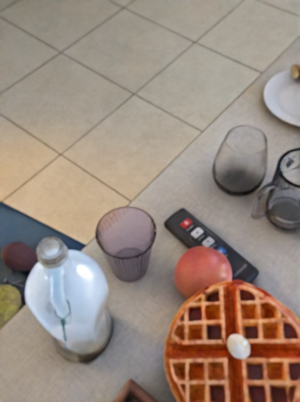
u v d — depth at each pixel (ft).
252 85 3.077
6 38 7.409
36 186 5.676
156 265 2.301
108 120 6.334
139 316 2.148
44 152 6.004
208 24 7.552
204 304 1.922
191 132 6.170
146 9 7.827
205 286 2.006
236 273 2.208
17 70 6.965
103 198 5.549
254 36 7.335
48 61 7.093
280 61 3.208
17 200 5.555
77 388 1.974
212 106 6.454
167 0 7.963
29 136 6.175
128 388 1.869
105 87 6.730
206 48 7.202
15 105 6.528
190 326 1.913
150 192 2.573
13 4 7.934
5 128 6.266
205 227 2.365
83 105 6.515
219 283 1.994
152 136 6.143
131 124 6.282
